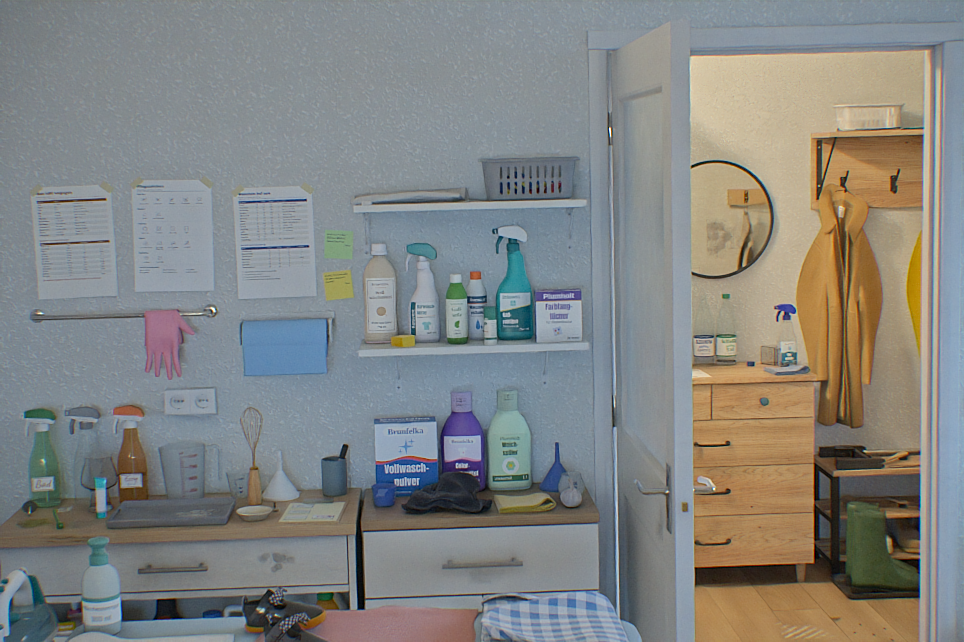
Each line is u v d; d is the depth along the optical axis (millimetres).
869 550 5627
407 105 3833
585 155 3870
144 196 3827
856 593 5655
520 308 3790
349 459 3931
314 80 3815
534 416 3942
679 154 2982
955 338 3958
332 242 3863
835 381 6010
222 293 3866
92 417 3800
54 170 3810
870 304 6061
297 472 3928
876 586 5641
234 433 3909
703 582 5881
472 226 3877
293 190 3843
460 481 3707
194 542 3554
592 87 3837
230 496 3874
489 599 2733
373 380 3910
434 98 3835
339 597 3839
